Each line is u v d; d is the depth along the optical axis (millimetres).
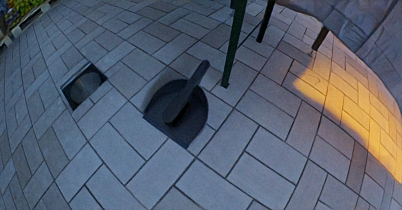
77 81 769
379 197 374
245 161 533
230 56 536
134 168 515
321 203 429
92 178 484
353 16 182
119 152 542
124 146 555
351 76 765
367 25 171
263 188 481
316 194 450
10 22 975
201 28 919
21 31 1171
